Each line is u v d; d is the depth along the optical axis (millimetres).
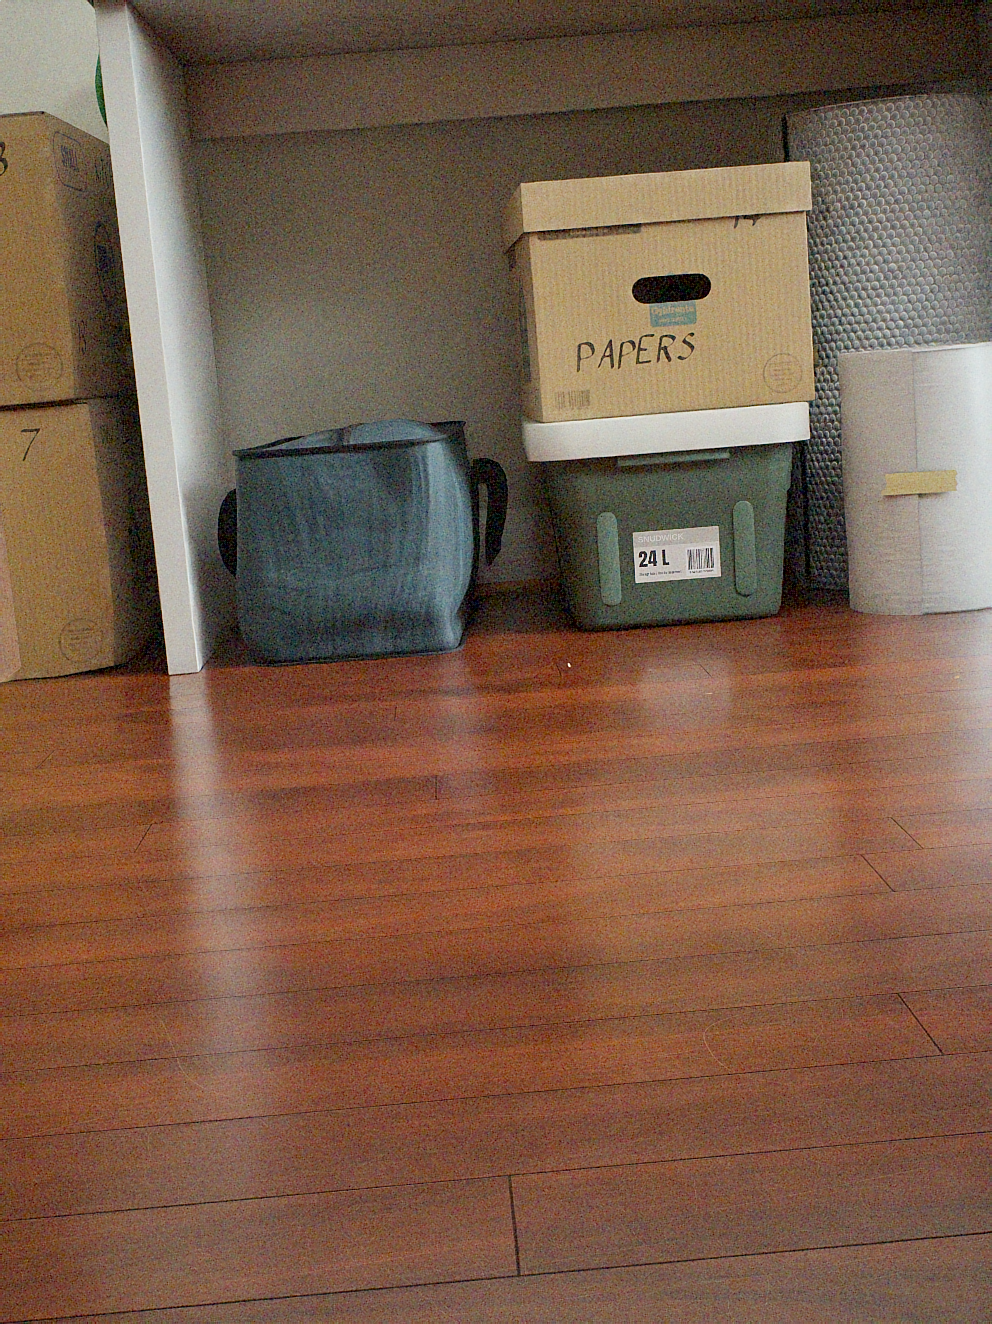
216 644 2284
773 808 1284
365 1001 958
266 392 2569
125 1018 962
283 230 2534
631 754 1494
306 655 2104
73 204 2132
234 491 2242
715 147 2535
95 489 2127
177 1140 800
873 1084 799
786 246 2088
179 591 2090
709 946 1001
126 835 1360
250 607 2111
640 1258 663
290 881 1199
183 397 2174
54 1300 667
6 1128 829
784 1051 844
